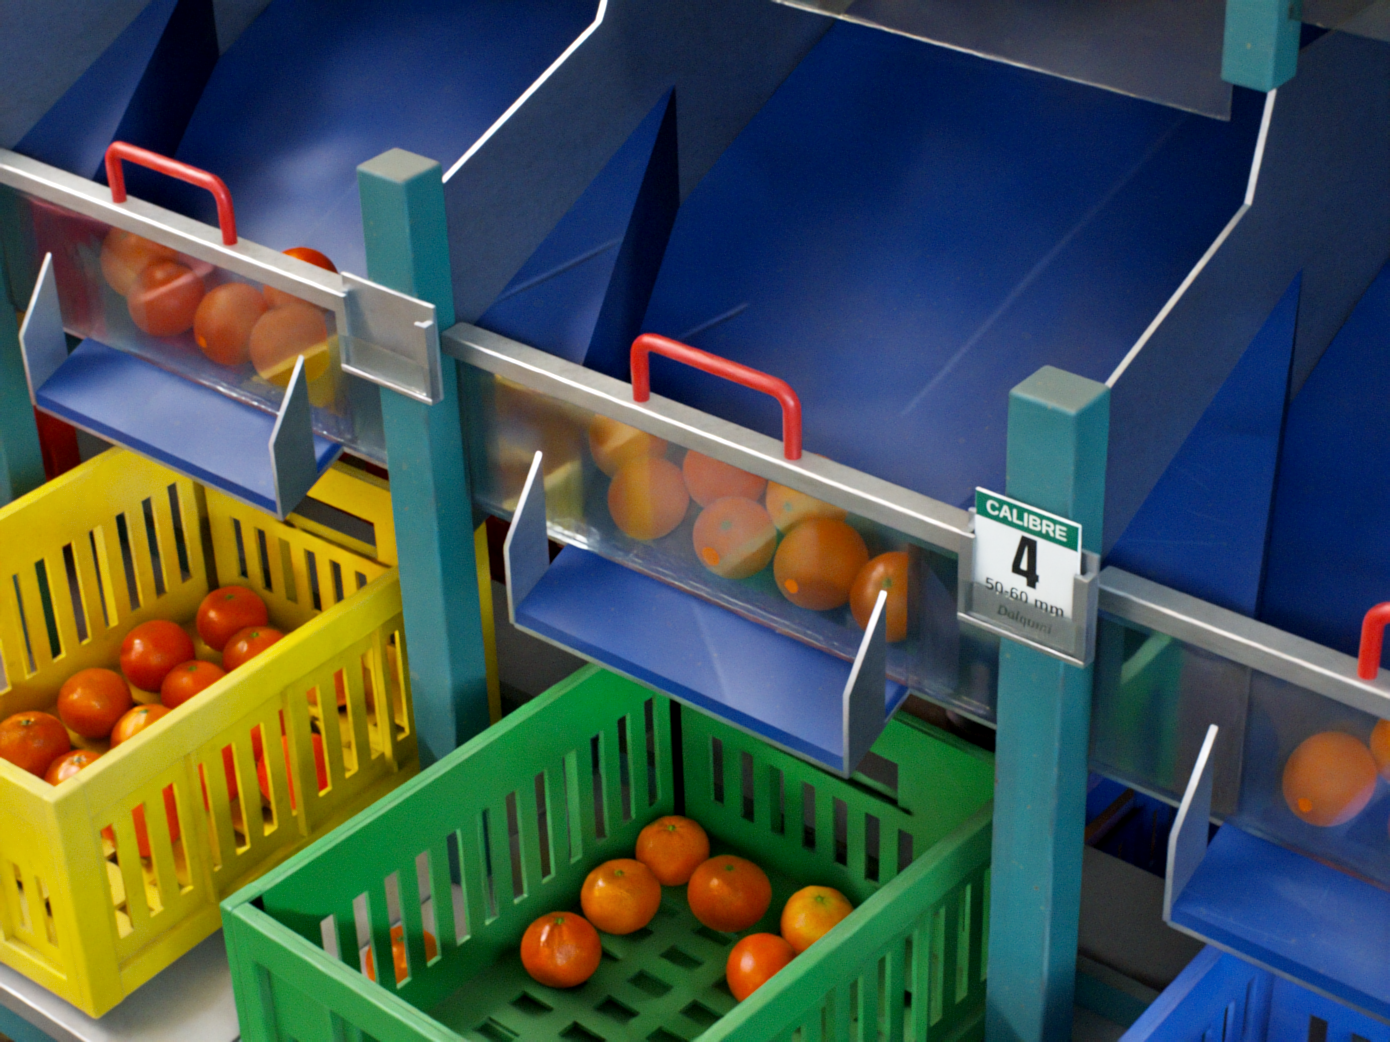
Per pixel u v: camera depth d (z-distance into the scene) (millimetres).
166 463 1816
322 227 1904
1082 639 1353
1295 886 1368
